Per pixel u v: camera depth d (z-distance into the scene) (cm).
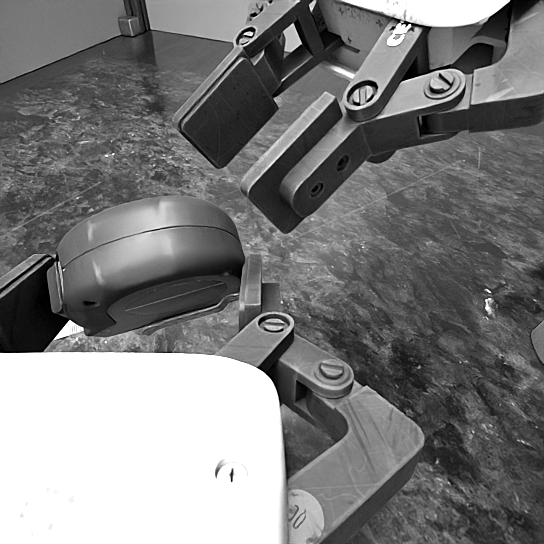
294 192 10.9
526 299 27.4
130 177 36.0
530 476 19.1
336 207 34.1
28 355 7.9
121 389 6.8
